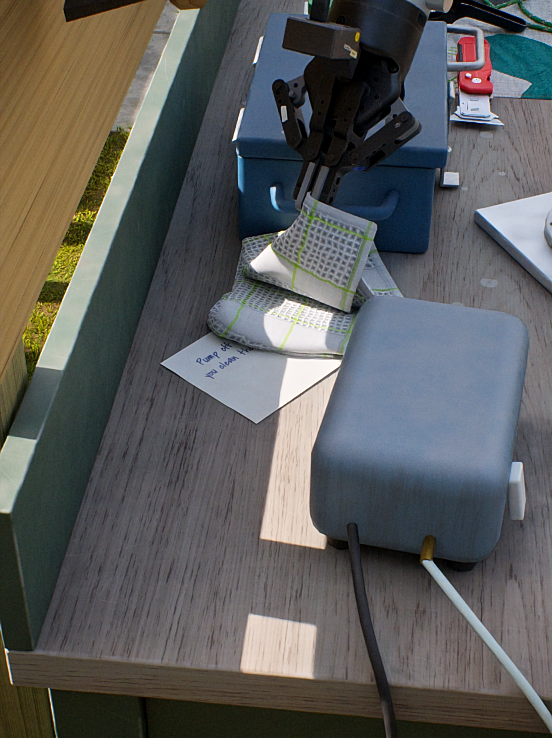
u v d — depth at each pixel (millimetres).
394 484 782
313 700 780
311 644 785
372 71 985
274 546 850
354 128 991
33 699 924
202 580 826
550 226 1128
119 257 947
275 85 1013
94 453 908
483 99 1340
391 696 770
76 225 2811
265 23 1520
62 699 854
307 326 1019
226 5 1442
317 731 868
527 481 902
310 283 1022
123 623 797
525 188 1223
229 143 1287
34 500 751
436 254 1131
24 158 709
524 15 1545
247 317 1013
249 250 1100
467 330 879
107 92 904
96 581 824
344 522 810
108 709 856
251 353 1014
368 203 1101
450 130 1314
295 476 903
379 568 835
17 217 703
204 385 982
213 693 786
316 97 1001
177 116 1162
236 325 1008
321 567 836
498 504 781
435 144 1065
